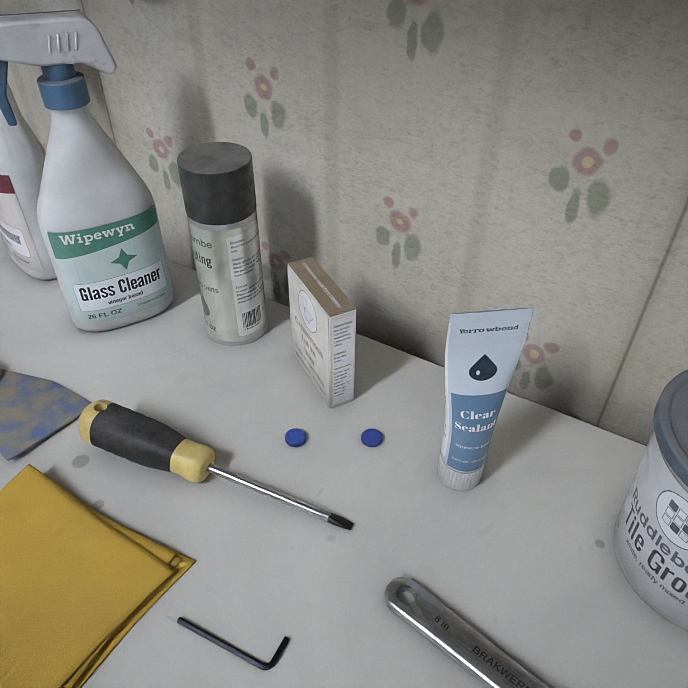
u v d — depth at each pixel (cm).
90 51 44.9
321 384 50.8
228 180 46.3
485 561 40.8
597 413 52.2
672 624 37.8
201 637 37.0
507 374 39.2
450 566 40.5
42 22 42.5
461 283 51.8
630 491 39.4
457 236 49.5
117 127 62.9
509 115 41.9
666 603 37.2
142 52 55.6
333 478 45.7
